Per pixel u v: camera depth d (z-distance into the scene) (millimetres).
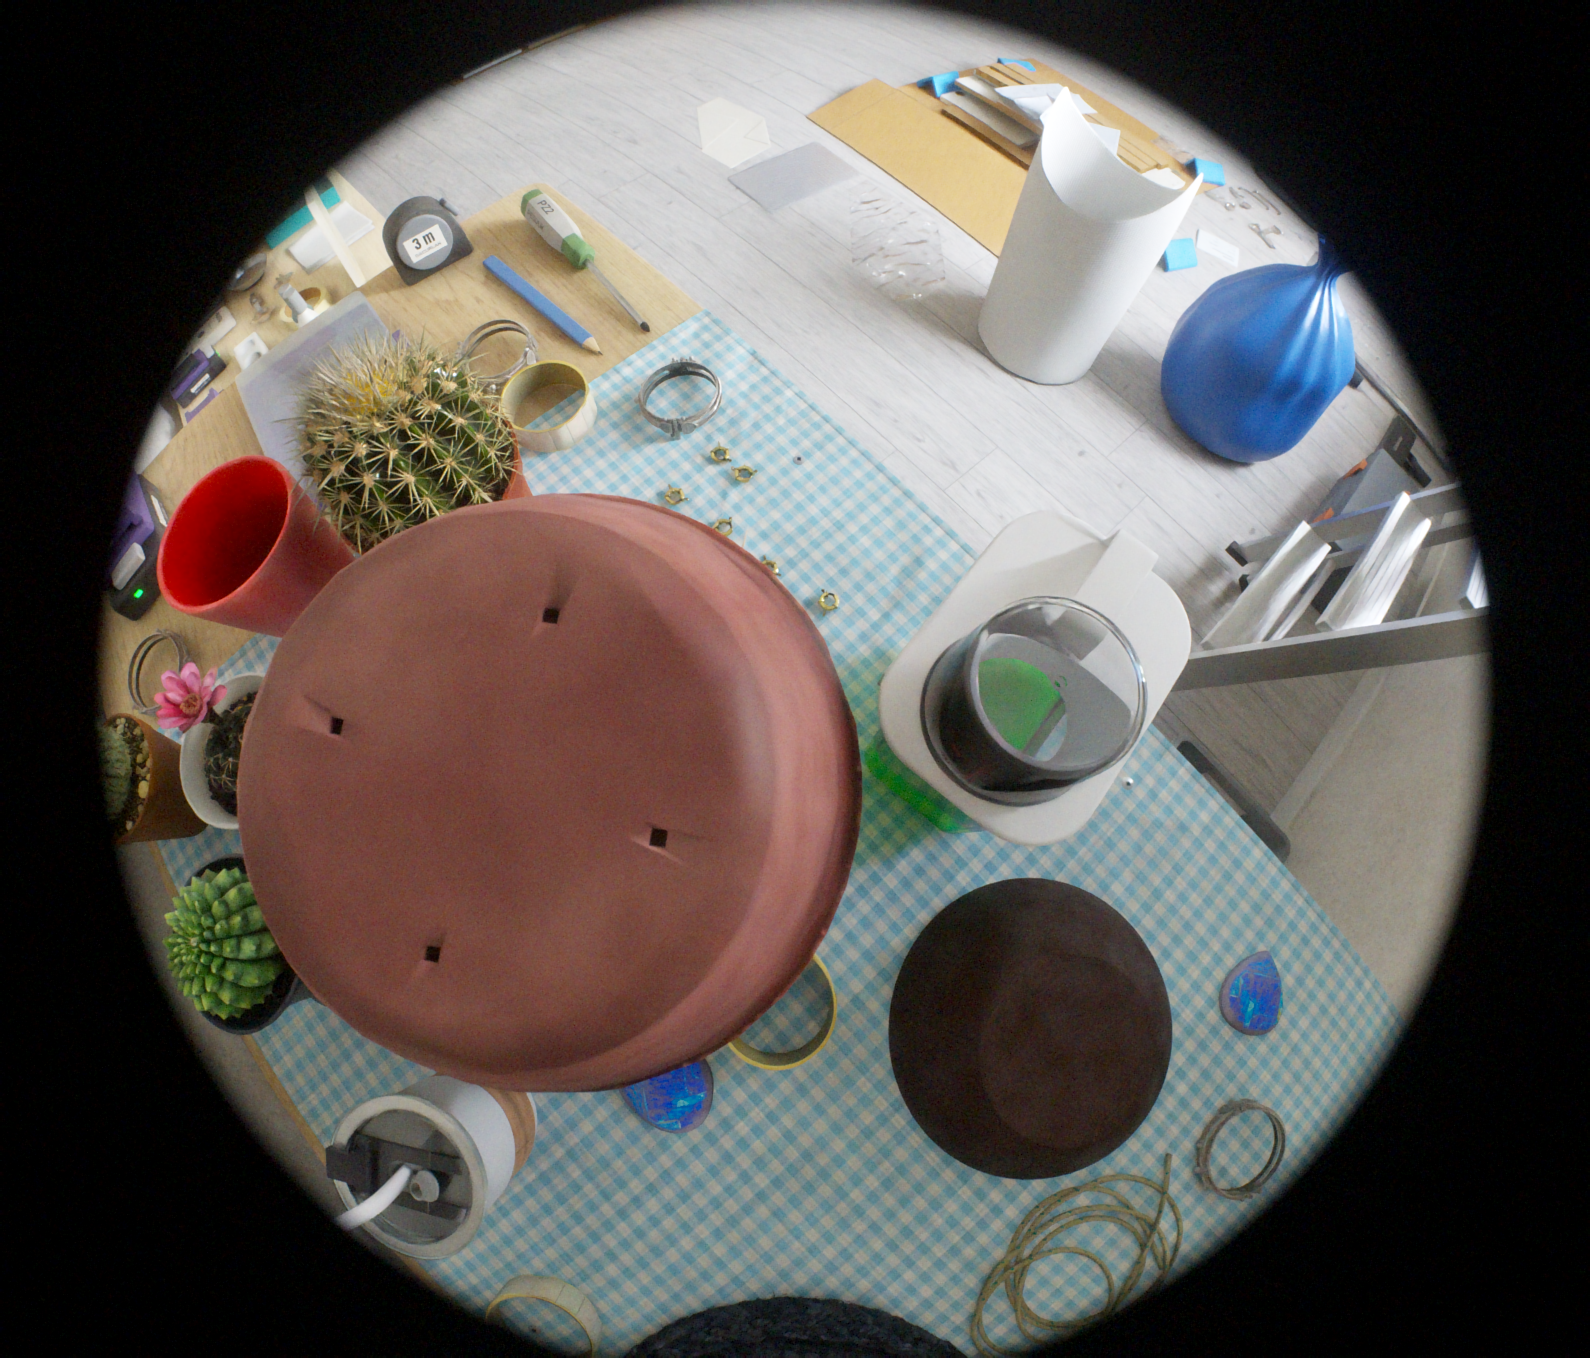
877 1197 320
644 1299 300
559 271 499
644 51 1893
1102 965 310
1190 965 358
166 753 321
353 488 281
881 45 1931
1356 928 759
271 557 314
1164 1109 334
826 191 1642
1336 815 1008
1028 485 1378
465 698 171
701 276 1532
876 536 432
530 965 162
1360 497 1215
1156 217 990
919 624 415
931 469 1382
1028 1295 303
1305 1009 350
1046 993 306
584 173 1655
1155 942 362
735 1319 278
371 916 161
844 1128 331
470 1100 275
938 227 1611
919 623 415
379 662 171
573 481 439
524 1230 308
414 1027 158
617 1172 321
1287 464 1429
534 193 486
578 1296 293
